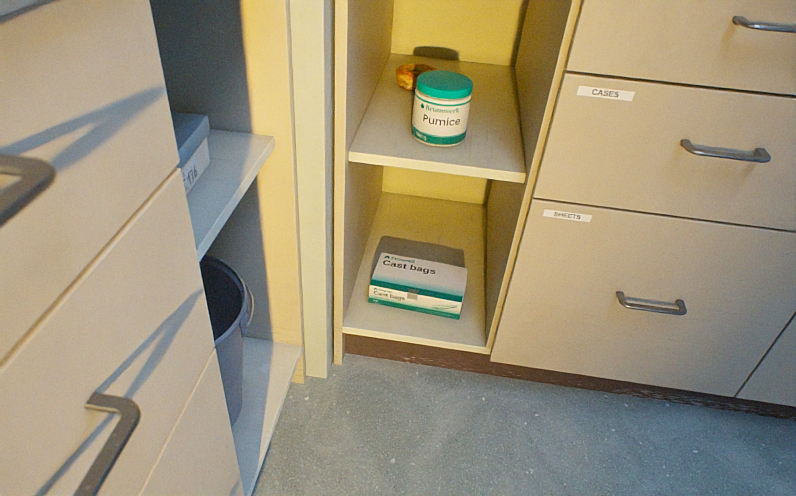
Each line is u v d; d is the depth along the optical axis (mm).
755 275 901
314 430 1089
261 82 775
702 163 799
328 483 1004
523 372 1202
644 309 931
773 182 800
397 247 1367
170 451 498
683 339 1007
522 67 1150
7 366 284
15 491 303
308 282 1026
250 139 811
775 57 700
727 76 722
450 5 1238
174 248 452
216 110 812
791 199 812
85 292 341
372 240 1384
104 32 324
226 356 814
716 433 1133
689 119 763
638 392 1187
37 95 278
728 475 1059
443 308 1171
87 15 307
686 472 1060
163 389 467
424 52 1310
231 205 689
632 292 959
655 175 821
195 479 569
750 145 773
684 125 769
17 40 261
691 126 769
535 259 948
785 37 685
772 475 1065
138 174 382
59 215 307
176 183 440
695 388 1078
